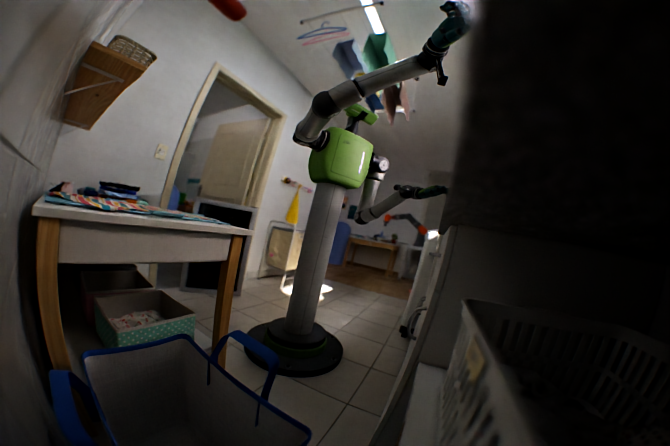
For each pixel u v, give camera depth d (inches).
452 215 14.01
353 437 21.73
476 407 5.47
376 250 186.77
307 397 28.97
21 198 7.51
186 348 18.33
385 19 45.83
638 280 10.10
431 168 169.63
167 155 50.24
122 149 39.40
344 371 38.12
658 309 8.51
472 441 4.81
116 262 15.06
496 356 5.66
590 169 3.44
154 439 13.85
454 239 17.62
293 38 58.96
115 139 37.13
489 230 16.27
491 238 16.16
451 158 140.76
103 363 11.66
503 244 15.72
